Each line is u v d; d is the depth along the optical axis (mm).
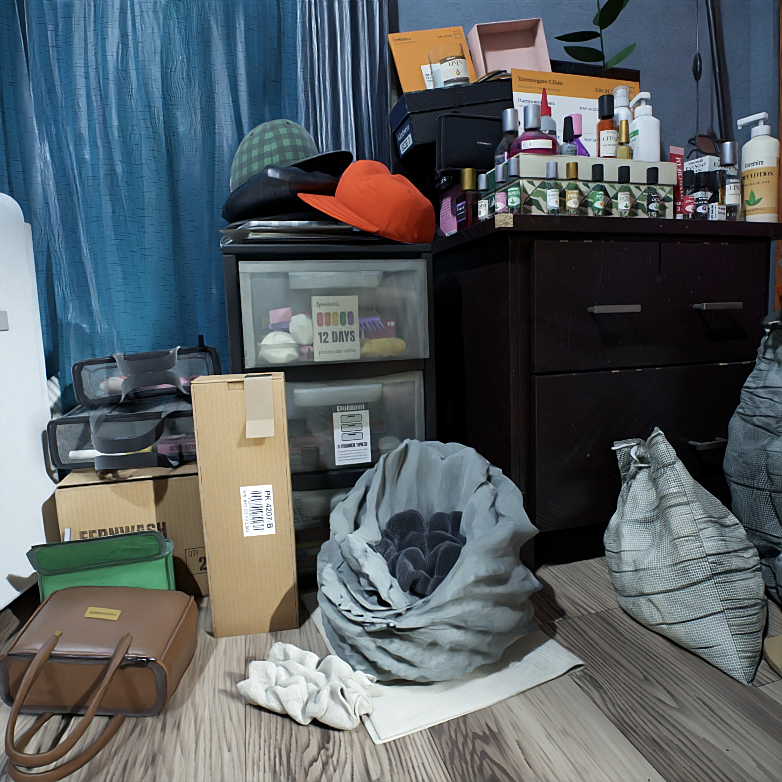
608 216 944
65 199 1084
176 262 1141
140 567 801
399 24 1347
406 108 1035
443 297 1192
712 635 694
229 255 854
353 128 1253
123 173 1054
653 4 1524
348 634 680
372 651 667
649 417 969
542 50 1176
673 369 971
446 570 731
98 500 866
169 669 642
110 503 872
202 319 1171
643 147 975
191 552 916
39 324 927
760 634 697
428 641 648
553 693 663
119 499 875
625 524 836
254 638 804
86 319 1106
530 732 600
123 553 782
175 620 696
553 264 885
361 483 839
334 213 878
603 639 769
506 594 687
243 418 775
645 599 773
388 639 665
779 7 1548
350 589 726
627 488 916
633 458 924
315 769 559
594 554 1044
